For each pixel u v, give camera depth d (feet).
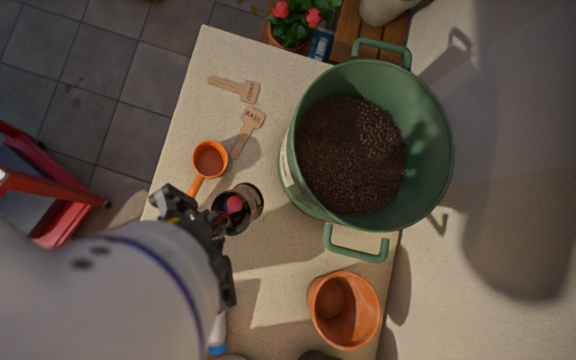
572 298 1.117
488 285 1.450
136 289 0.401
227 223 1.361
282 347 2.037
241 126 2.250
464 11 2.199
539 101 1.451
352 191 1.814
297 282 2.100
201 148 2.127
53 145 5.053
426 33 2.631
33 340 0.268
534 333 1.207
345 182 1.811
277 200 2.178
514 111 1.569
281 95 2.293
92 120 5.131
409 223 1.517
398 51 1.686
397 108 1.811
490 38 1.875
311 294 1.825
